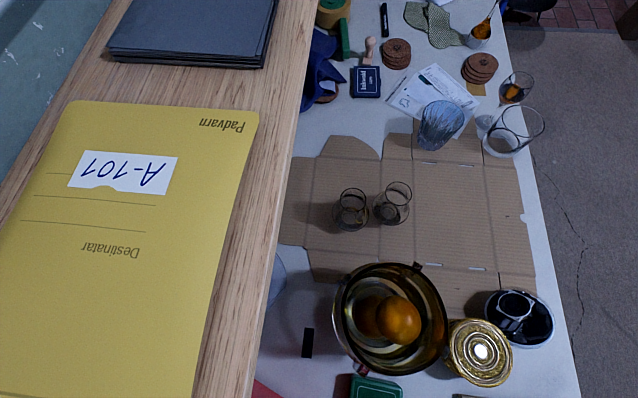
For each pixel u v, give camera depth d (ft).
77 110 0.807
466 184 2.051
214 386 0.563
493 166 2.101
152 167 0.683
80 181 0.676
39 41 0.842
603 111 5.226
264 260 0.658
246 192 0.728
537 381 1.576
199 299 0.585
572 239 4.329
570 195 4.609
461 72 2.475
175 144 0.722
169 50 0.869
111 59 0.941
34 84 0.839
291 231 1.964
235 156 0.720
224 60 0.876
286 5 1.015
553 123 5.166
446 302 1.745
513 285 1.768
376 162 2.152
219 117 0.776
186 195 0.658
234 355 0.583
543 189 4.669
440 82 2.441
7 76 0.771
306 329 1.725
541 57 5.806
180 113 0.787
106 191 0.661
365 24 2.775
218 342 0.594
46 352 0.542
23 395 0.526
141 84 0.892
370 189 2.066
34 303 0.572
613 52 5.781
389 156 2.168
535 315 1.588
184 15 0.932
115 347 0.539
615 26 6.070
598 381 3.612
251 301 0.623
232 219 0.701
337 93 2.390
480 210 1.969
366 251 1.889
